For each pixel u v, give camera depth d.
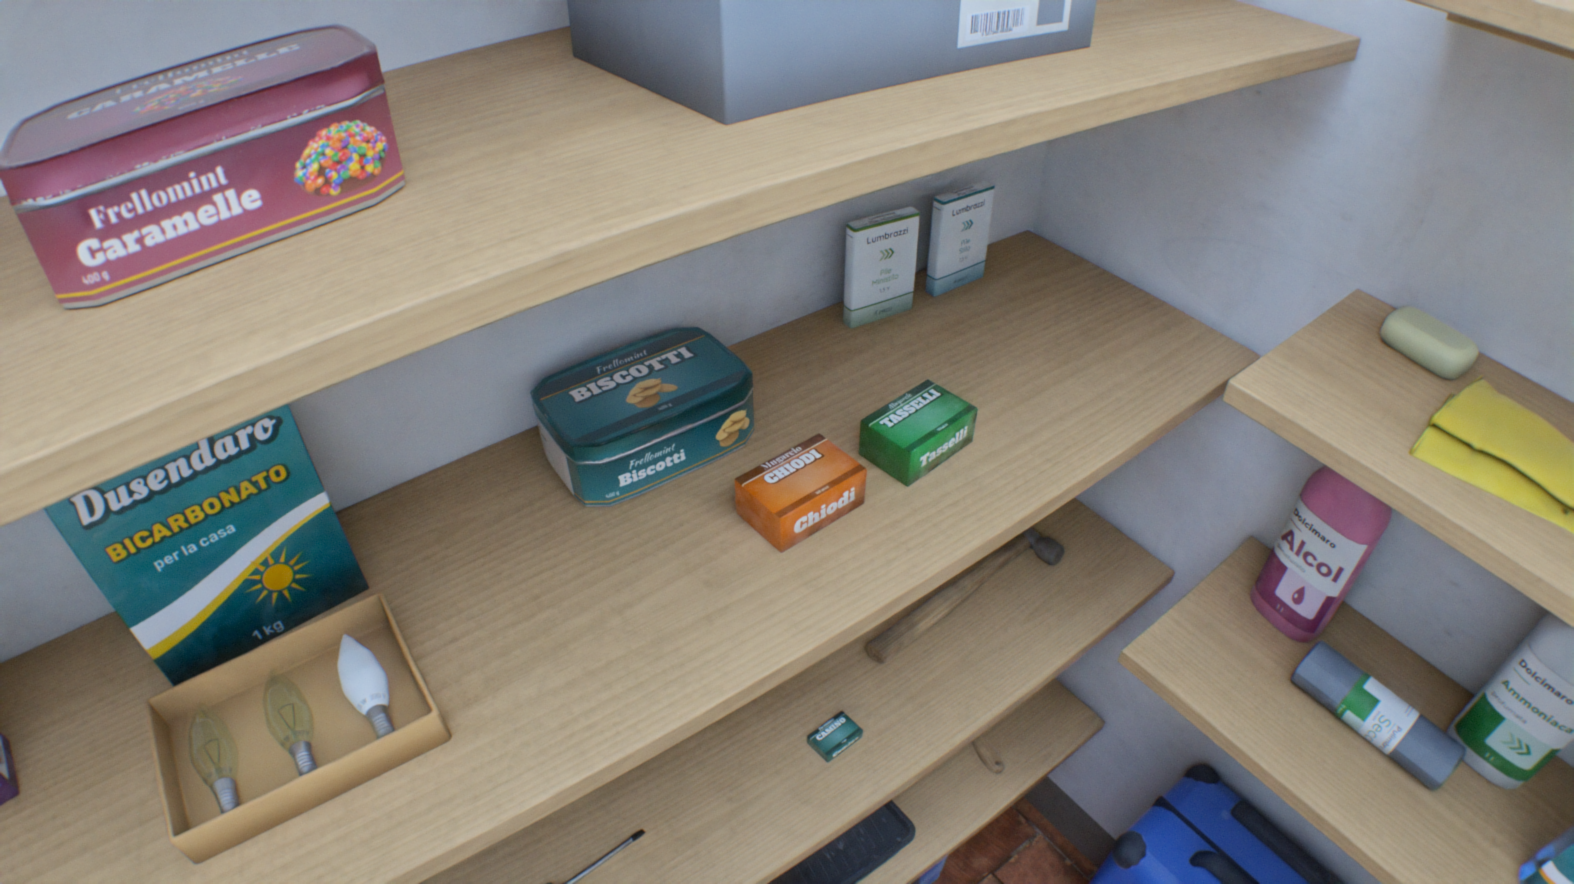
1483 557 0.526
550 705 0.595
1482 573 0.770
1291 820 1.112
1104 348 0.916
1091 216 1.054
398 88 0.539
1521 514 0.538
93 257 0.316
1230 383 0.670
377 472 0.756
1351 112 0.726
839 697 1.011
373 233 0.365
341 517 0.742
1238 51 0.596
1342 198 0.769
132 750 0.550
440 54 0.597
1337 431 0.617
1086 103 0.488
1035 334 0.938
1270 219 0.847
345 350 0.309
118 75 0.471
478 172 0.411
